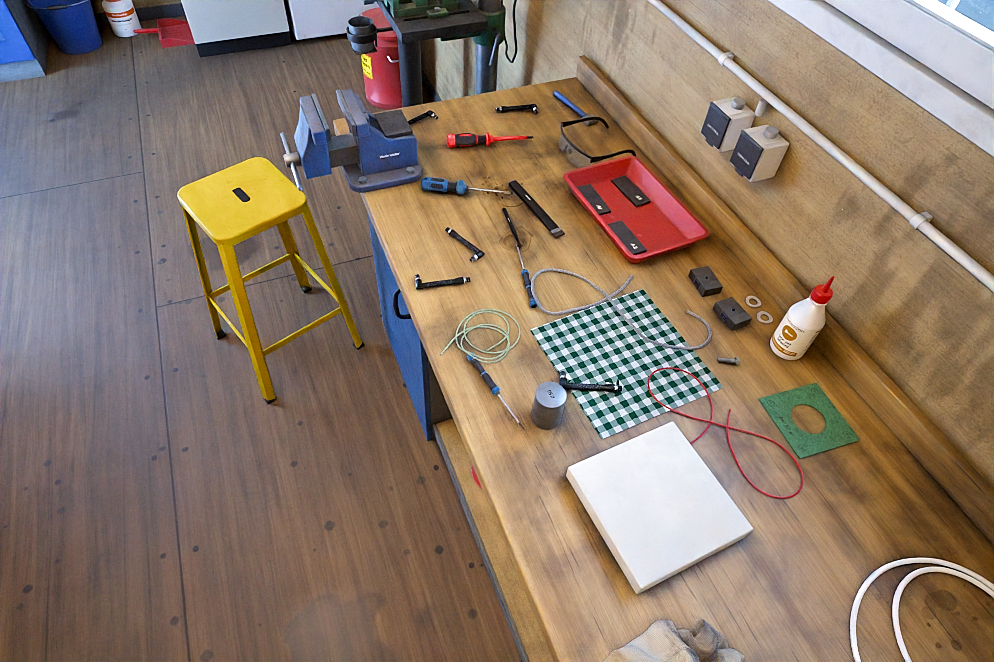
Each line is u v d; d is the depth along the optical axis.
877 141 0.992
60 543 1.767
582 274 1.282
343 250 2.542
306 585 1.723
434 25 1.798
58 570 1.721
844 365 1.134
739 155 1.196
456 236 1.322
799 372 1.147
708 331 1.197
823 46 1.038
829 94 1.051
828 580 0.913
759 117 1.209
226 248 1.655
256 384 2.124
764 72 1.168
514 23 1.759
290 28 3.675
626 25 1.531
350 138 1.401
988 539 0.962
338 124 1.577
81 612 1.657
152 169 2.815
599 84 1.658
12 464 1.909
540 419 1.032
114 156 2.863
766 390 1.119
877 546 0.948
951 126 0.868
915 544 0.952
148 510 1.837
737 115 1.205
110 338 2.220
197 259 1.923
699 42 1.276
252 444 1.983
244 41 3.455
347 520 1.842
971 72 0.840
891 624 0.878
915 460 1.043
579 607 0.876
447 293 1.234
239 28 3.342
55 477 1.889
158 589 1.701
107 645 1.611
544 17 1.910
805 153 1.129
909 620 0.882
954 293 0.940
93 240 2.521
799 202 1.172
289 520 1.835
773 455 1.038
